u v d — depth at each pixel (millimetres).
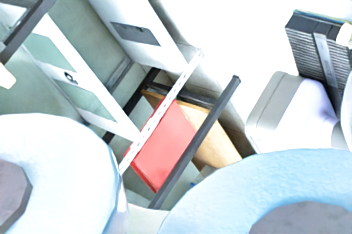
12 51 1661
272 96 511
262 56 592
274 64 589
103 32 2686
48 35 2069
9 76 1631
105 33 2695
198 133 2428
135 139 2403
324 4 465
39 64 2445
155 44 2473
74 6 2554
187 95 2611
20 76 2444
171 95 2474
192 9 2319
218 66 2559
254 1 523
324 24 471
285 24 489
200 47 2528
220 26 2283
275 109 502
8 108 2435
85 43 2631
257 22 550
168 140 2610
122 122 2330
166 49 2450
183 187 3260
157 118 2445
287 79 513
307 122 489
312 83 498
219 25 2282
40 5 1693
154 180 2603
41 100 2534
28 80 2473
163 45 2438
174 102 2584
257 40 574
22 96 2468
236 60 2414
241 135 2995
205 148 2837
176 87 2484
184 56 2698
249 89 2542
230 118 2916
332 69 493
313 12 482
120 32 2611
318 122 491
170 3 2394
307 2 477
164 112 2573
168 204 3205
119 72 2777
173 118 2601
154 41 2456
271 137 495
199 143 2421
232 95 2505
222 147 2679
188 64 2738
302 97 494
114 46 2744
